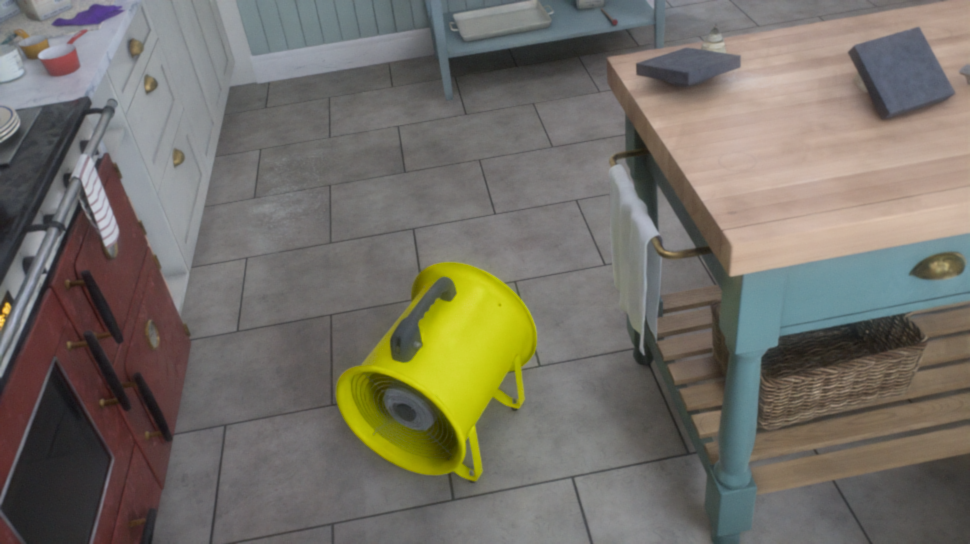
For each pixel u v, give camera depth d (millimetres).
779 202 1401
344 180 3393
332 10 4087
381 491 2151
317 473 2219
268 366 2568
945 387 1959
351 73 4213
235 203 3342
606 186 3157
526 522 2031
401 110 3831
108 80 2349
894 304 1509
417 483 2159
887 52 1590
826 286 1457
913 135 1520
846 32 1886
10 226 1592
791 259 1360
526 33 3819
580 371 2412
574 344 2502
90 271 1872
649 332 2235
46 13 2514
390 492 2146
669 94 1742
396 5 4120
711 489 1817
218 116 3599
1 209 1653
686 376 2069
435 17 3613
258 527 2102
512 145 3474
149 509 1862
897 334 1949
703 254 1559
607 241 2886
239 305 2822
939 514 1932
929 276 1450
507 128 3593
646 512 2018
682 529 1971
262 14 4047
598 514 2028
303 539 2061
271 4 4025
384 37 4200
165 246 2690
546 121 3605
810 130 1571
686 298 2297
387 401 2036
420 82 4049
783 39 1892
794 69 1771
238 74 4211
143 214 2610
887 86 1568
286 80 4227
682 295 2308
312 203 3281
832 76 1729
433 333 2018
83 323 1798
